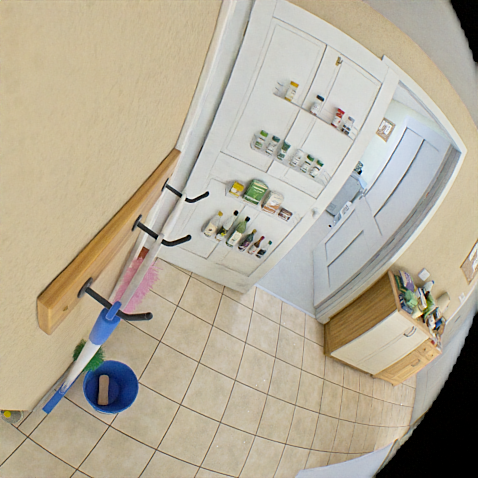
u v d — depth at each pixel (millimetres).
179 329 1563
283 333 1533
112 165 209
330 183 1015
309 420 887
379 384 868
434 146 663
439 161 592
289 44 873
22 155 105
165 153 406
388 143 2115
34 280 181
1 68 73
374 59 630
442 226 578
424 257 744
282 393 1124
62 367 873
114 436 969
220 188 1481
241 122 1214
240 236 1502
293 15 780
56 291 207
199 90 384
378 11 541
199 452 872
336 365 1212
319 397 1020
